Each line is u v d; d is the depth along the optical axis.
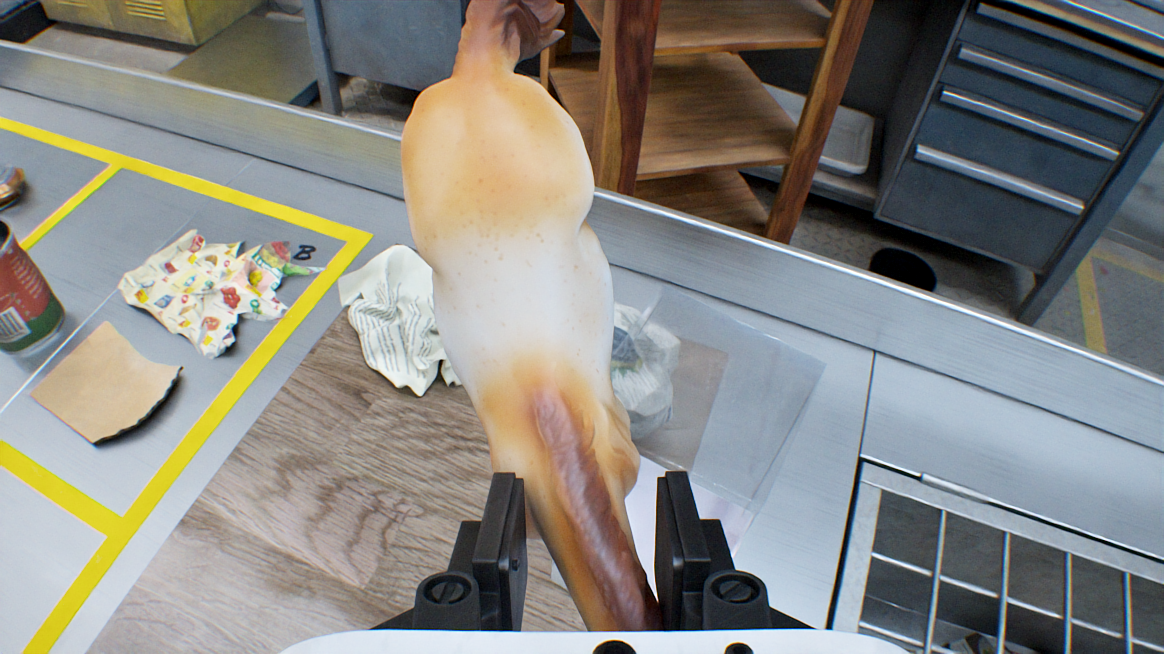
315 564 0.486
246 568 0.481
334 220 0.718
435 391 0.586
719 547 0.152
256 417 0.564
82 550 0.480
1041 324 1.860
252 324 0.626
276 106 0.714
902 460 0.557
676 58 1.508
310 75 2.370
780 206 1.383
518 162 0.171
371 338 0.589
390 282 0.634
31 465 0.521
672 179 1.617
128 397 0.560
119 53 2.677
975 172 1.604
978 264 2.008
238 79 2.355
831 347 0.632
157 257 0.661
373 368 0.592
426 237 0.177
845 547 0.514
